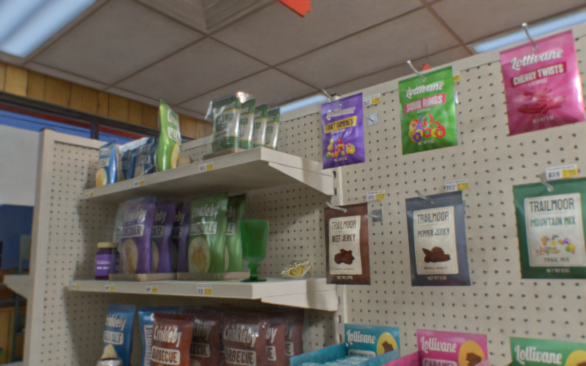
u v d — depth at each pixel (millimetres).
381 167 1191
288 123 1424
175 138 1446
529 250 788
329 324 1244
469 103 1058
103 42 2892
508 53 860
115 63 3195
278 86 3674
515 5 2573
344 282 1034
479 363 826
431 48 3072
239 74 3426
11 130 3181
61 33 2740
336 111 1105
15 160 3179
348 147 1057
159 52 3045
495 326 970
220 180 1290
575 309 880
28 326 1464
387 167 1185
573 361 776
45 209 1522
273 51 3064
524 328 933
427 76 962
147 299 1816
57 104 3391
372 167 1209
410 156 1141
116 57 3104
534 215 791
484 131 1029
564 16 2687
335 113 1102
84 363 1594
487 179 1013
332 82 3617
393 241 1146
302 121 1387
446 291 1046
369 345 1030
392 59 3227
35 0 2406
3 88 3109
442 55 3182
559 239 757
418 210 942
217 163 1141
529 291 935
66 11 2516
